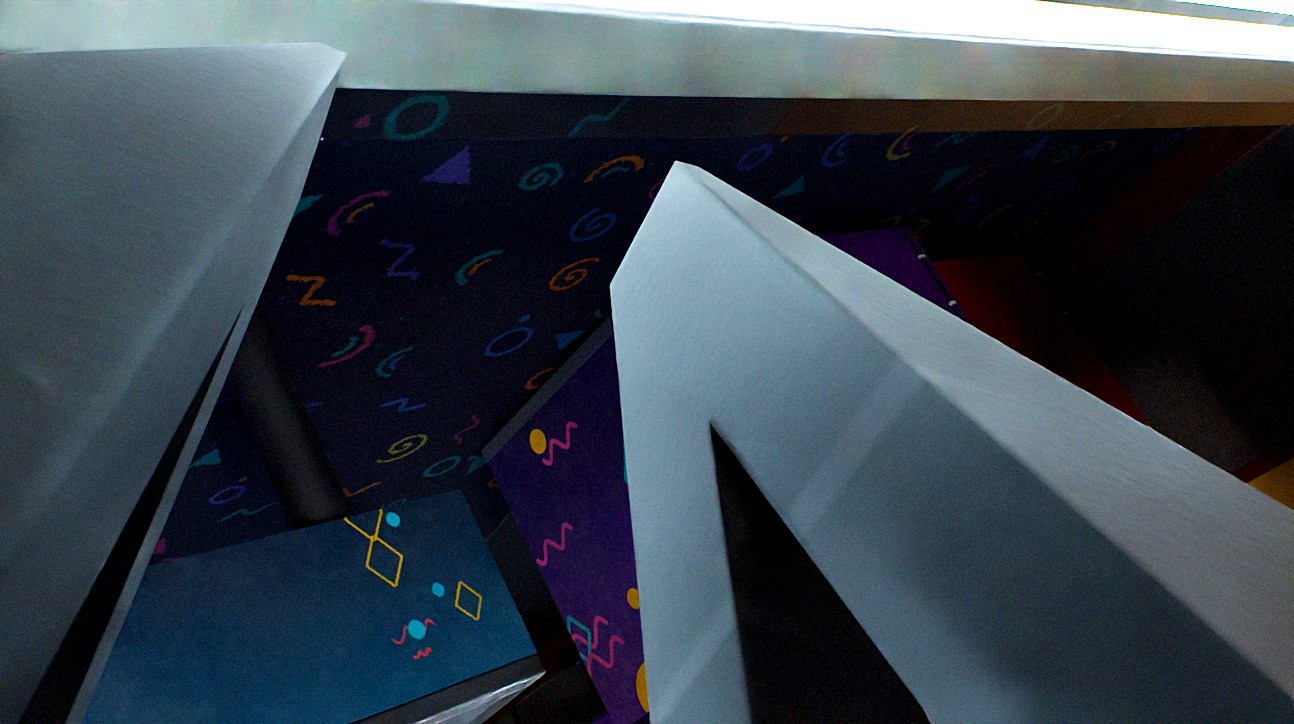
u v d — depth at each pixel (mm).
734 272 66
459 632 1611
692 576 64
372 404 2779
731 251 67
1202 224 3965
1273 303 3852
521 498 3136
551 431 3025
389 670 1531
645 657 67
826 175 2859
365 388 2688
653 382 73
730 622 60
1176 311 4051
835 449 54
